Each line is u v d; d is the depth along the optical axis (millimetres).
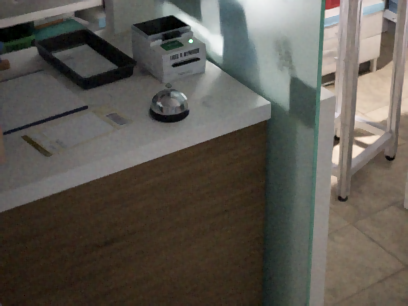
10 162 1678
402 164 3727
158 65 1987
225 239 2006
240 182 1970
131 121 1829
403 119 4082
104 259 1807
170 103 1822
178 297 1980
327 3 4216
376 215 3389
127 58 2030
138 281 1887
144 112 1868
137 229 1833
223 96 1941
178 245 1922
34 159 1690
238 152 1933
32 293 1725
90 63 2066
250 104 1910
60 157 1699
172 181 1845
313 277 2146
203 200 1920
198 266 1983
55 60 2012
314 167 1874
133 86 1975
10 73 2021
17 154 1705
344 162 3388
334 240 3241
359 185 3575
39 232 1683
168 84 1835
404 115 4117
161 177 1822
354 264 3118
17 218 1641
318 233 2097
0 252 1645
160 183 1826
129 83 1988
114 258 1822
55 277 1746
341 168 3411
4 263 1659
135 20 2250
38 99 1901
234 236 2021
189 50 1999
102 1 3633
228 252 2028
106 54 2105
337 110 3844
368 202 3467
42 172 1649
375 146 3593
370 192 3531
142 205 1818
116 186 1758
